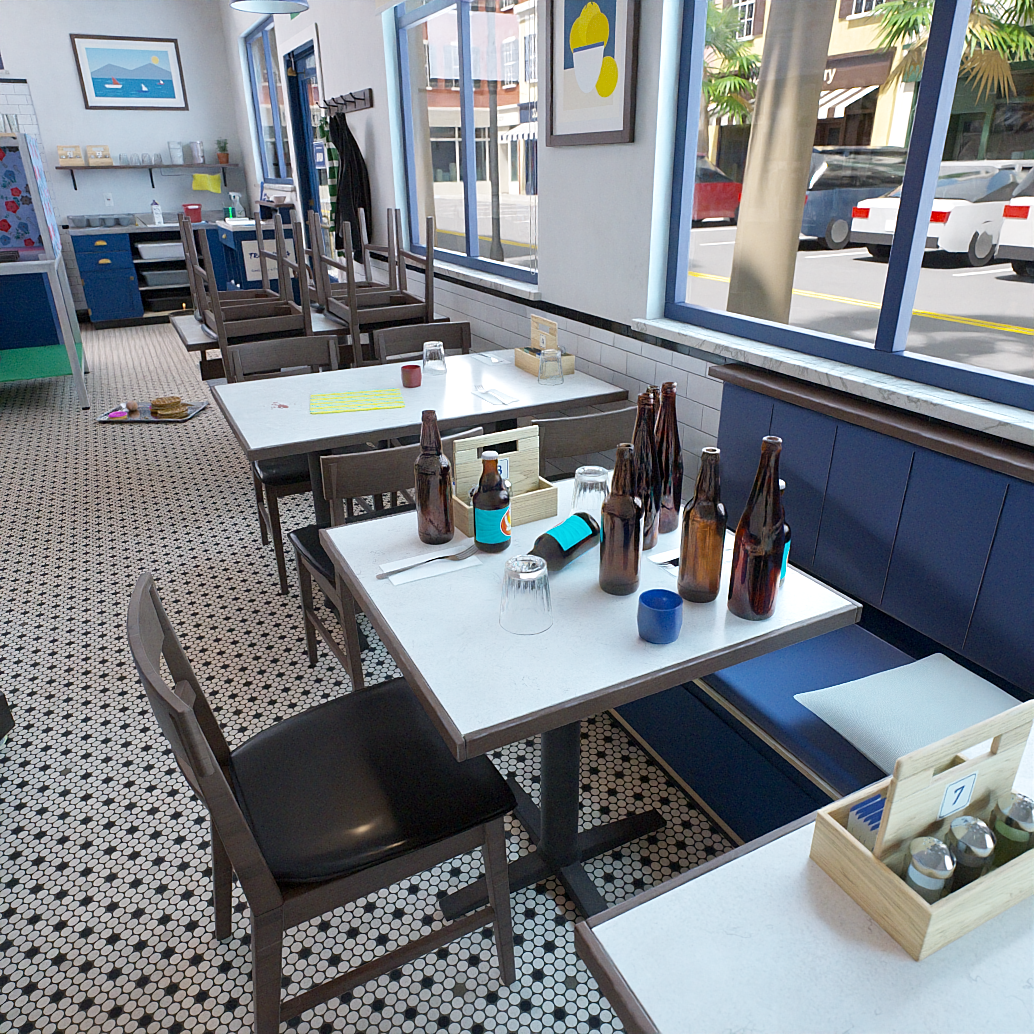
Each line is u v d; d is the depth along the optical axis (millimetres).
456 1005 1416
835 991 664
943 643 1593
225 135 7777
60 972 1486
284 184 6704
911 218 1606
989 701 1301
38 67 6943
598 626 1191
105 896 1640
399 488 1813
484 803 1259
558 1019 1390
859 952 696
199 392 5317
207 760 966
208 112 7642
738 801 1585
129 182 7560
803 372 1819
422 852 1230
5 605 2746
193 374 5784
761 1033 633
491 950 1514
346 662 2050
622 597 1269
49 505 3561
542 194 2780
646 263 2323
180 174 7510
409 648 1145
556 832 1597
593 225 2532
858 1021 641
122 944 1538
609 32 2242
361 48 4147
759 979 675
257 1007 1172
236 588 2832
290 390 2475
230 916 1530
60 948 1532
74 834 1794
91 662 2420
